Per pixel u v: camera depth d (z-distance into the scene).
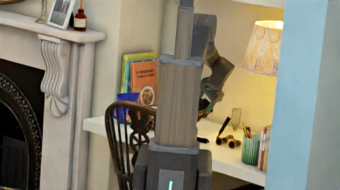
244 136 3.559
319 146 3.353
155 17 4.270
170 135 2.977
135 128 3.558
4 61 4.585
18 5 4.504
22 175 4.947
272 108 3.977
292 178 3.366
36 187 4.514
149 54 4.236
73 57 4.169
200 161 3.184
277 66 3.552
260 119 4.024
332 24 3.251
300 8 3.266
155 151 2.976
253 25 3.994
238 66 4.069
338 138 3.452
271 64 3.559
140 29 4.206
